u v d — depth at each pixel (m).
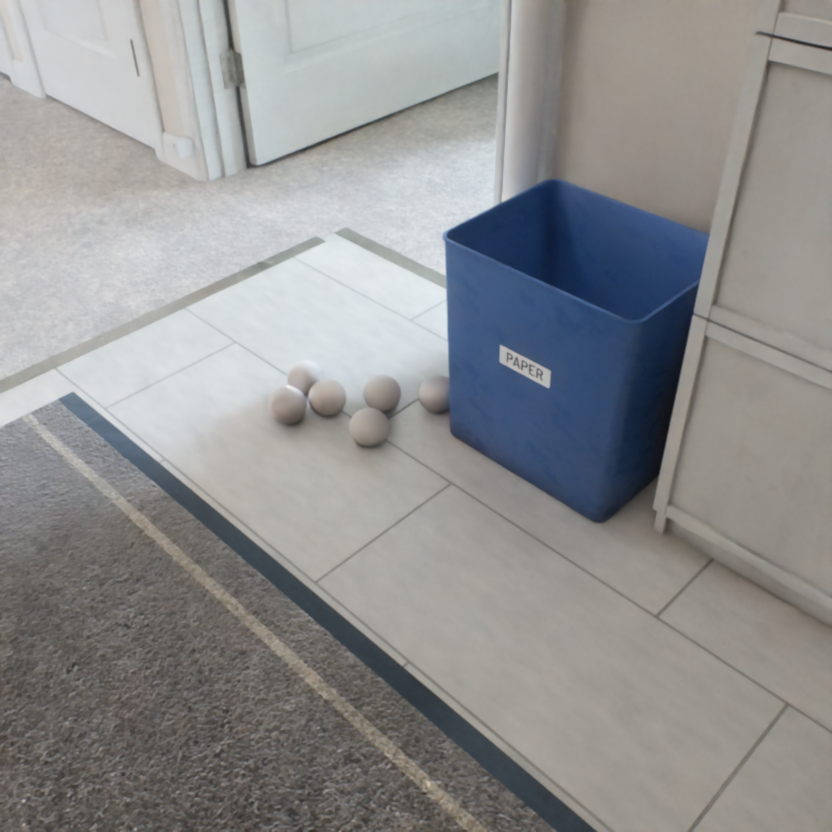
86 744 1.194
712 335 1.195
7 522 1.505
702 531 1.373
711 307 1.177
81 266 2.153
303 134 2.602
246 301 2.026
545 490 1.538
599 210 1.527
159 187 2.473
